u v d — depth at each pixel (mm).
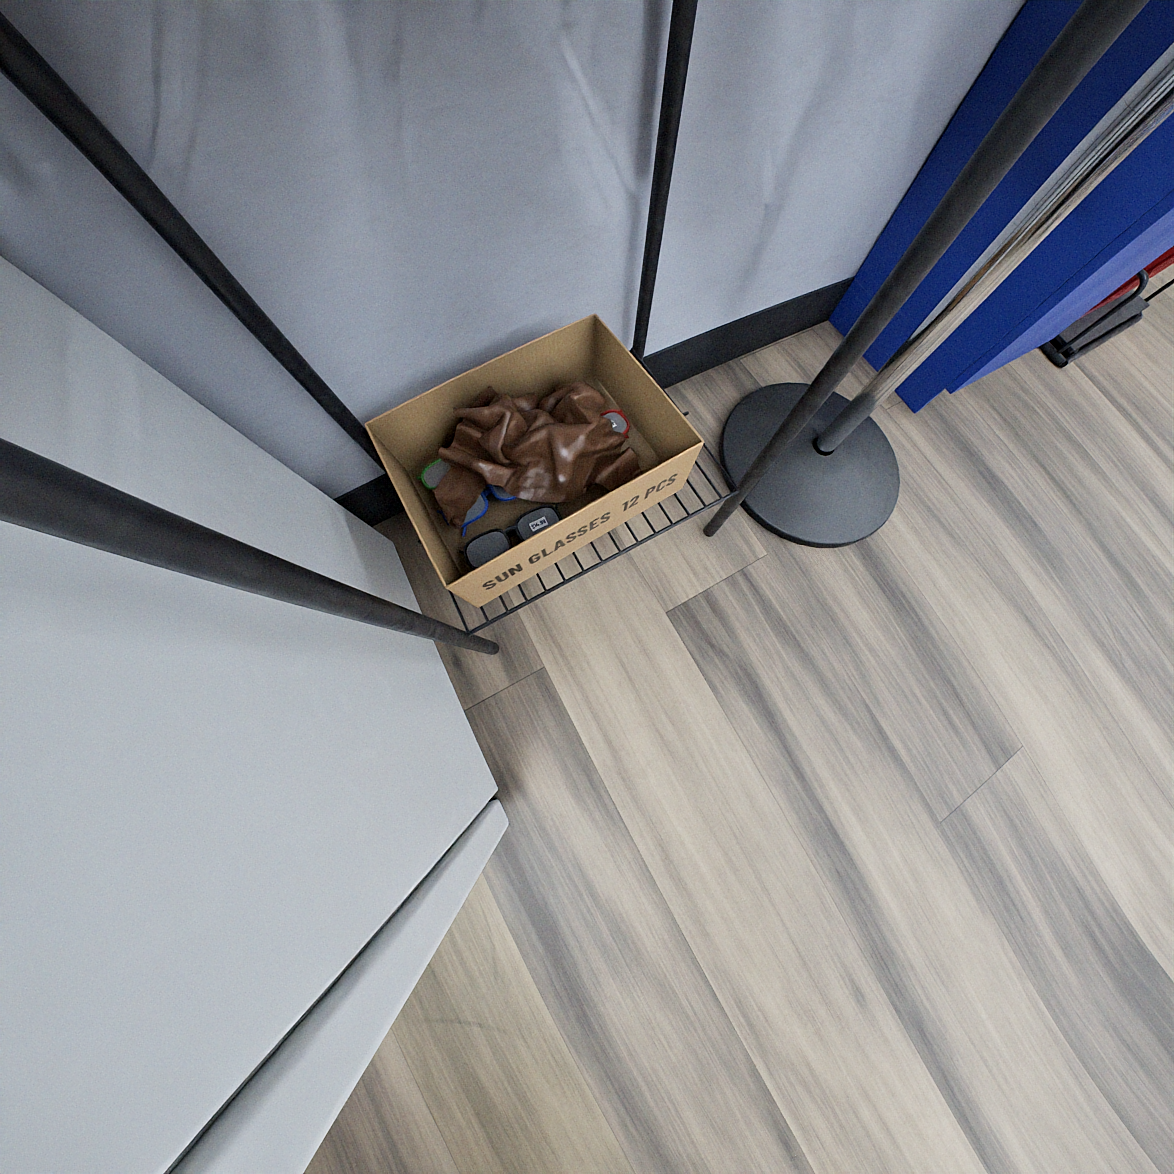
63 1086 76
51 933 86
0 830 87
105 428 179
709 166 373
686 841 506
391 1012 175
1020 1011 430
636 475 468
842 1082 415
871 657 575
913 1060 419
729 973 459
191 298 262
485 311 410
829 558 620
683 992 453
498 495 443
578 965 464
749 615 594
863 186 485
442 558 390
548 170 313
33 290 164
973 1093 404
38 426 144
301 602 184
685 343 624
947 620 590
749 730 547
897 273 207
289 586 169
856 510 613
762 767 532
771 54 294
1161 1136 390
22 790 94
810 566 616
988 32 350
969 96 405
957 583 608
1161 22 294
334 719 261
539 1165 393
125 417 195
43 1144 72
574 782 528
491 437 408
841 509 611
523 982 458
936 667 569
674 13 228
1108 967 440
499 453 416
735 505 513
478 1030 440
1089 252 386
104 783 116
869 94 363
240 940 132
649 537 463
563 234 374
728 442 658
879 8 291
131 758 129
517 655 578
